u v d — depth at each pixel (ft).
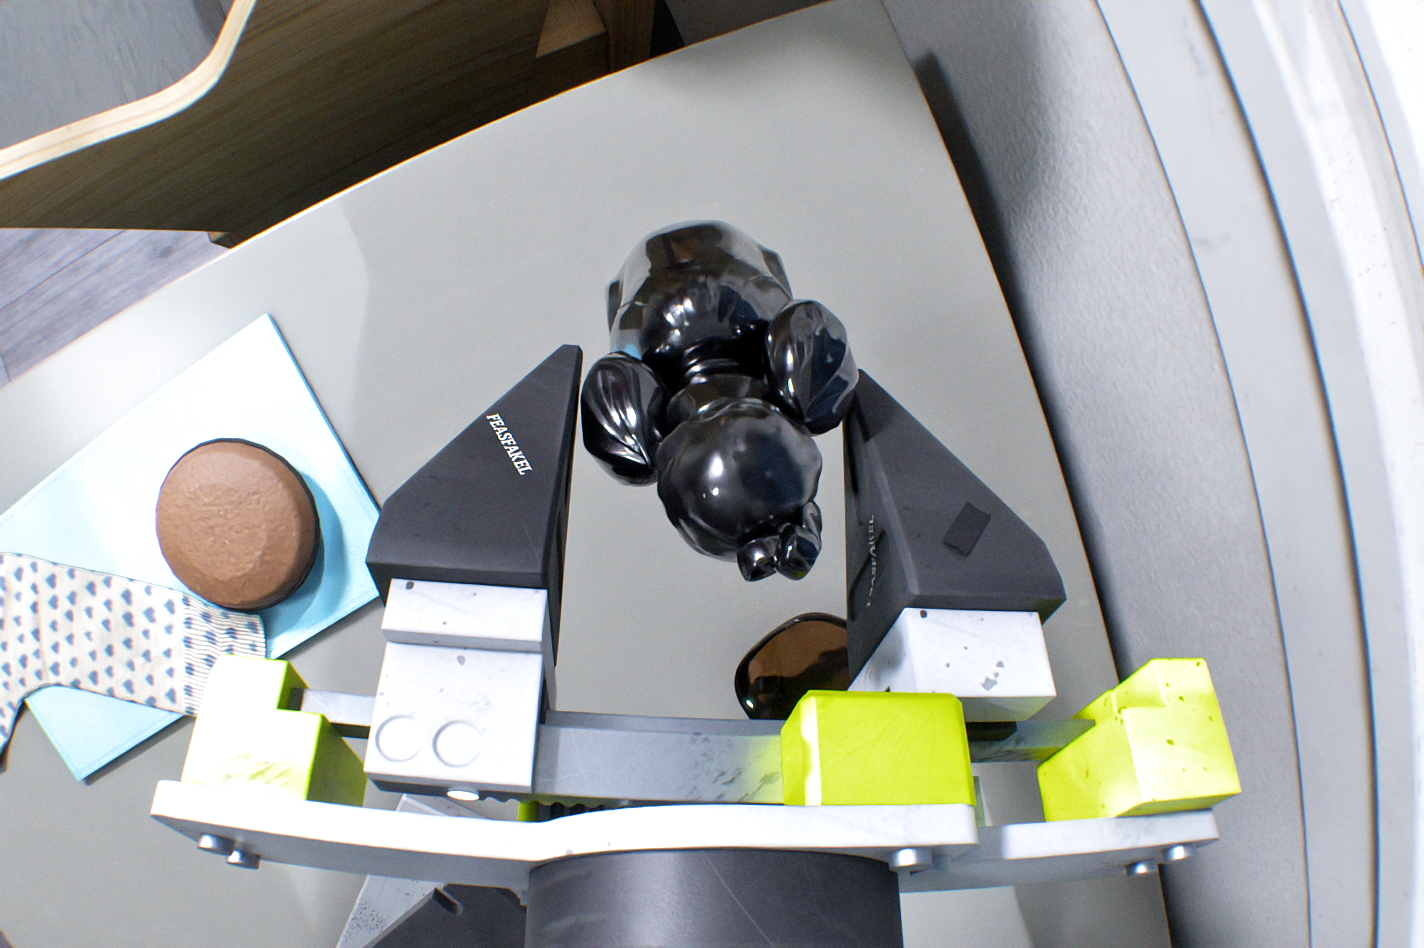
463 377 1.184
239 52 1.170
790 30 1.158
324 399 1.165
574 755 0.354
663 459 0.372
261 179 1.713
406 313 1.162
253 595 1.109
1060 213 1.287
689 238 0.610
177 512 1.068
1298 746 1.081
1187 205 0.922
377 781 0.337
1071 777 0.404
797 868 0.298
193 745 0.354
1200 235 0.923
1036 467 1.294
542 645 0.363
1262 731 1.242
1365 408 0.707
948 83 1.433
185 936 1.259
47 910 1.225
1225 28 0.672
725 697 1.293
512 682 0.357
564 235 1.170
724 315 0.506
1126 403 1.336
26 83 1.226
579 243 1.174
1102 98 1.042
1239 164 0.801
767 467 0.338
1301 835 1.194
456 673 0.356
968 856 0.344
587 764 0.353
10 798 1.189
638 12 1.879
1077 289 1.341
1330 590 0.916
